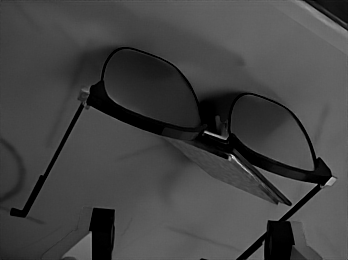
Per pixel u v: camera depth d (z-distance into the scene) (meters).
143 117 0.289
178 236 0.442
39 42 0.317
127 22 0.310
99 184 0.399
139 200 0.412
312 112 0.357
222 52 0.324
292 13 0.308
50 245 0.447
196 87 0.341
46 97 0.344
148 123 0.291
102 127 0.362
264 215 0.426
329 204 0.419
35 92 0.342
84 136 0.367
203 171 0.392
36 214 0.420
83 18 0.307
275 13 0.307
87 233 0.264
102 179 0.396
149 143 0.373
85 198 0.409
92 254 0.271
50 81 0.336
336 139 0.373
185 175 0.394
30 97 0.344
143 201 0.412
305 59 0.329
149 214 0.423
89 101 0.285
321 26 0.314
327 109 0.355
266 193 0.340
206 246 0.452
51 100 0.346
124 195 0.408
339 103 0.352
